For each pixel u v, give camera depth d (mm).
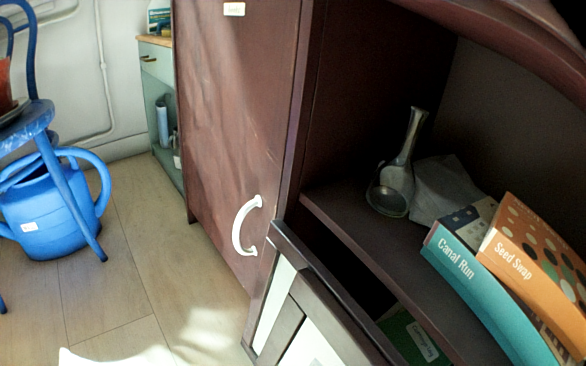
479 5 96
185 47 499
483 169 393
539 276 188
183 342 683
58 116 971
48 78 838
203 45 433
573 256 203
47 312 712
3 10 434
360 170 440
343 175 428
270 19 270
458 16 149
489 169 381
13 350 624
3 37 586
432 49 312
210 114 519
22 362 606
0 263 822
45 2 590
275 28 272
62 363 620
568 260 197
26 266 818
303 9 224
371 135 393
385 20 250
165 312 736
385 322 538
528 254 197
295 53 268
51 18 668
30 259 839
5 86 463
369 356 291
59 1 633
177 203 1033
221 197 623
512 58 214
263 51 310
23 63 733
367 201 397
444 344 254
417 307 279
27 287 763
